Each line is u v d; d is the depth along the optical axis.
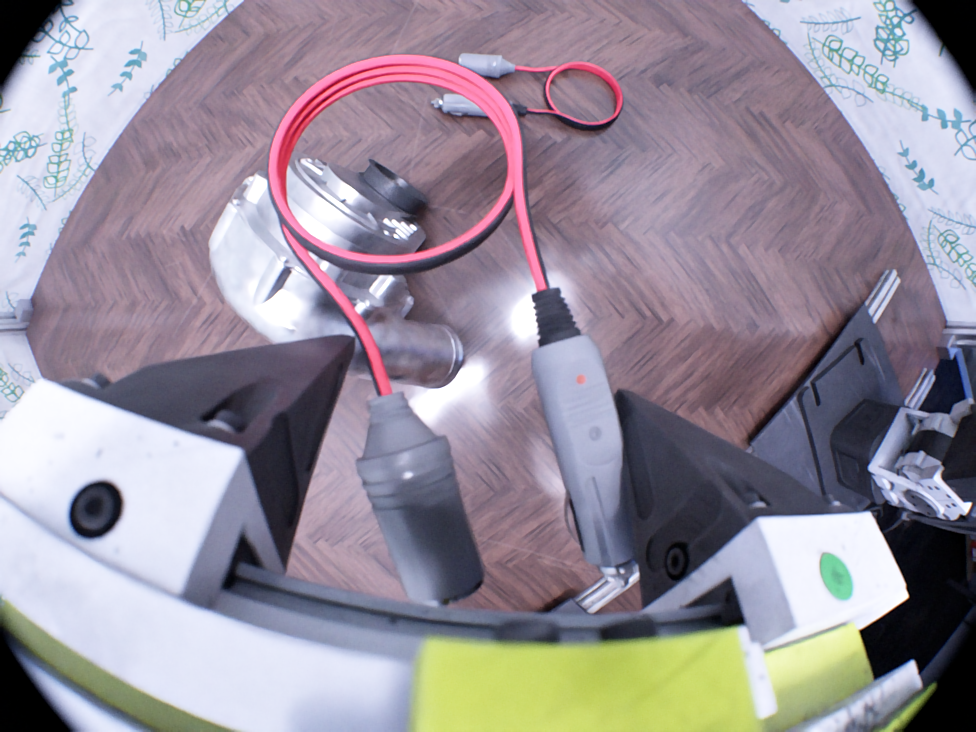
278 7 0.346
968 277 0.280
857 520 0.057
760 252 0.361
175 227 0.373
